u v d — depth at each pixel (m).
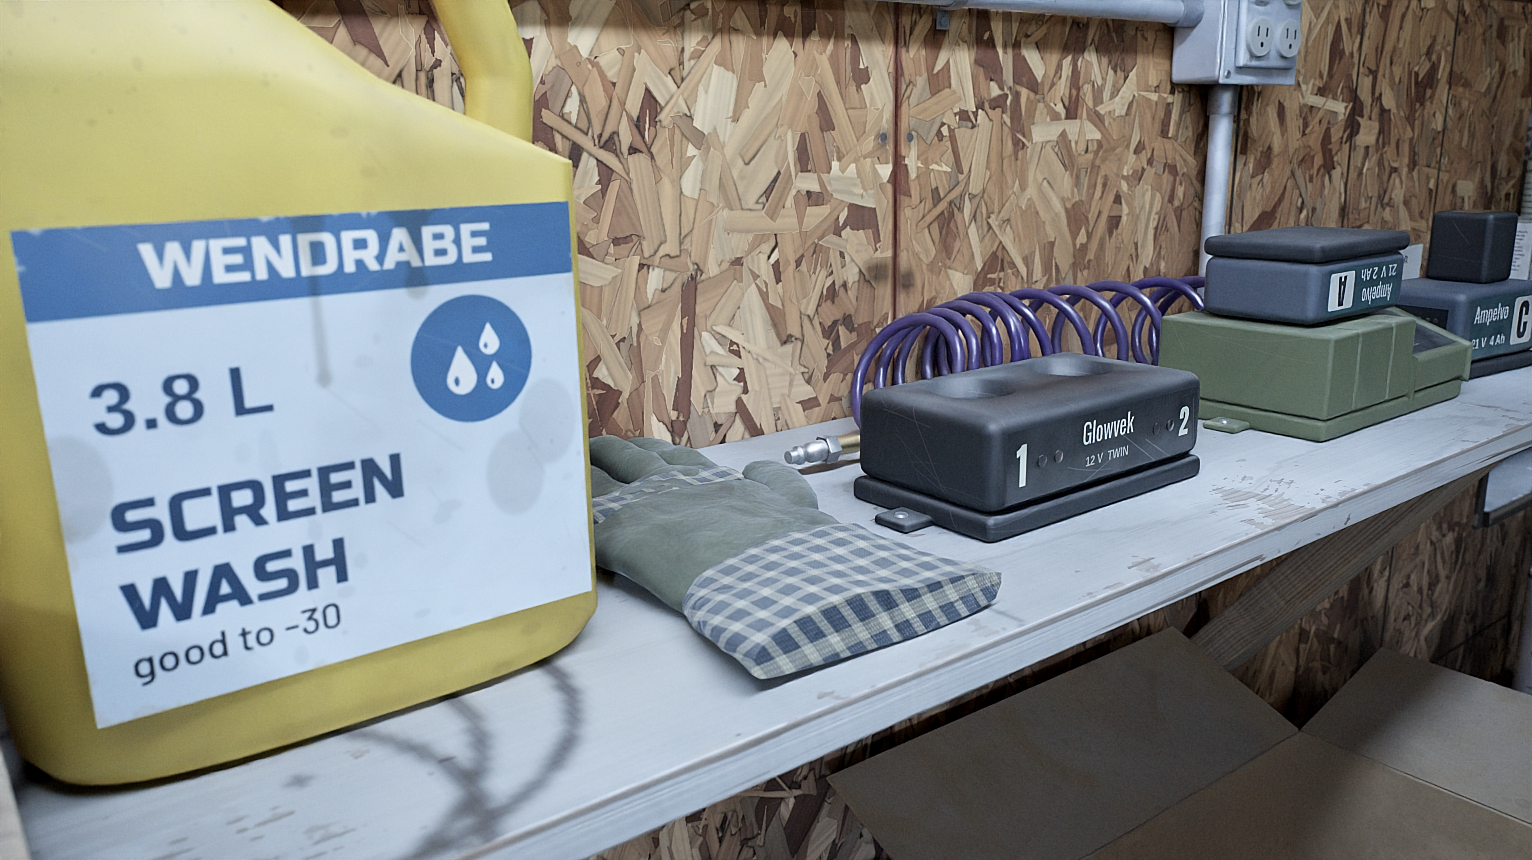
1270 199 1.051
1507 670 1.660
